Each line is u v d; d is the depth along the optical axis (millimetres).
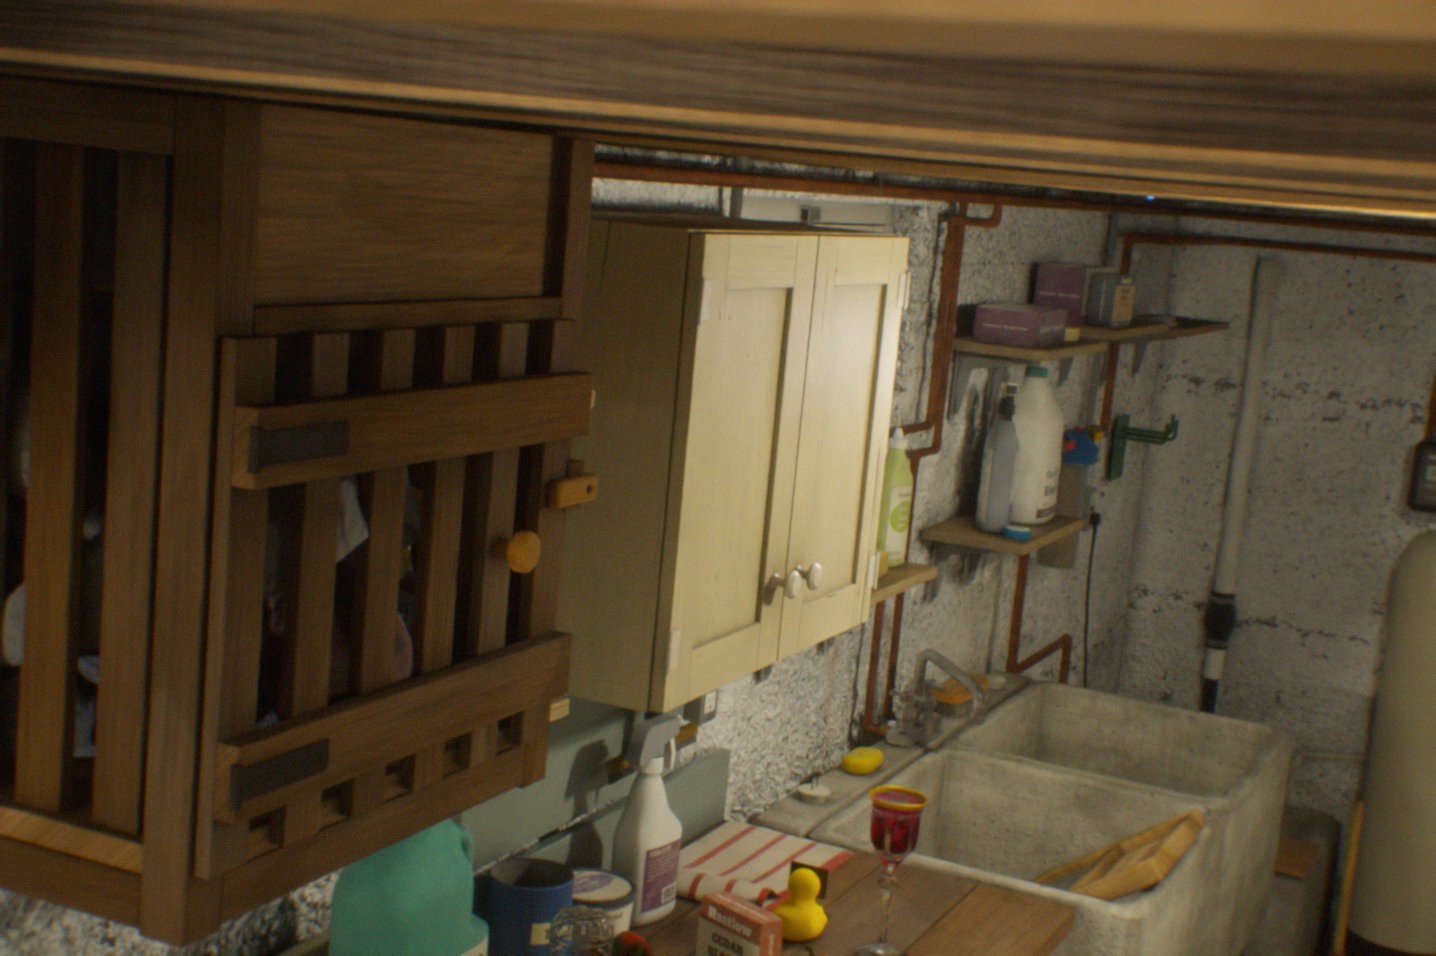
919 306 3552
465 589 1648
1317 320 5123
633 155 2503
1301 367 5150
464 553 1644
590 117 1070
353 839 1416
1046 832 3439
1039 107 553
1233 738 3895
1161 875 2875
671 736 2573
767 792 3266
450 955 2042
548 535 1571
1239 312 5205
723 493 2242
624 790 2697
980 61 559
